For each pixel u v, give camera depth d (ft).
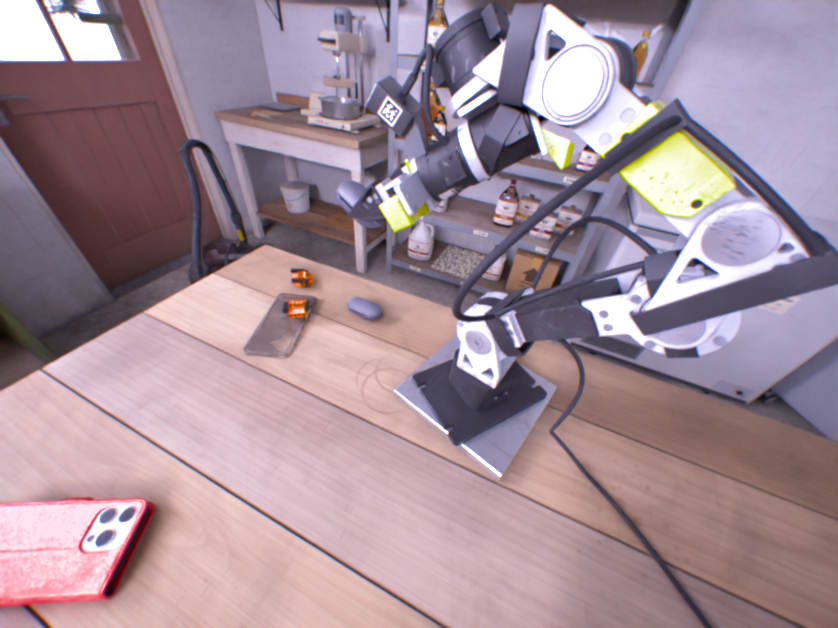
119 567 1.002
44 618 0.927
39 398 1.448
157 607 0.968
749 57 4.349
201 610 0.972
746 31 4.229
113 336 1.764
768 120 4.617
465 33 0.821
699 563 1.177
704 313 0.751
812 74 4.204
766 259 0.648
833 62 4.075
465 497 1.288
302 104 7.448
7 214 4.488
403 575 1.081
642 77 4.909
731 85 4.571
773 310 4.337
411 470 1.351
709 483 1.414
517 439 1.441
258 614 0.977
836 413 4.625
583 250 5.415
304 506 1.214
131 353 1.687
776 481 1.446
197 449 1.340
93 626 0.924
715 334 0.800
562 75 0.696
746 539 1.252
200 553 1.078
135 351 1.699
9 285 4.738
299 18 6.444
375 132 6.147
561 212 5.856
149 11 5.313
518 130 0.846
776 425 1.686
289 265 2.442
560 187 6.292
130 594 0.984
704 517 1.303
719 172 0.641
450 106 0.932
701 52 4.507
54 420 1.378
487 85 0.834
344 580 1.058
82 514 1.075
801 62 4.185
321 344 1.853
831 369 4.658
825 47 4.034
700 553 1.202
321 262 7.710
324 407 1.543
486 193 6.966
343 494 1.258
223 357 1.720
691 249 0.717
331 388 1.630
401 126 0.946
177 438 1.367
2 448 1.271
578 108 0.709
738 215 0.638
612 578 1.122
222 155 7.095
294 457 1.350
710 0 4.203
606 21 4.718
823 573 1.181
